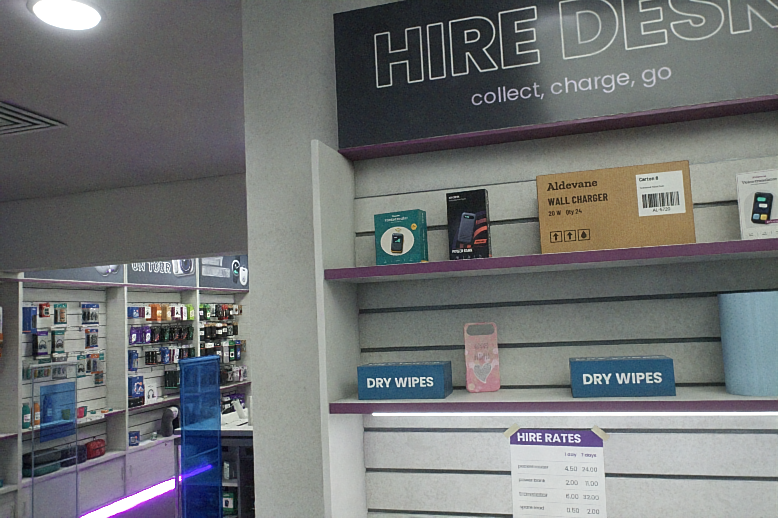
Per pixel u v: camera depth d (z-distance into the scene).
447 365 1.489
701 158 1.492
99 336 6.277
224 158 4.004
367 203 1.696
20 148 3.581
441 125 1.573
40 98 2.830
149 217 4.591
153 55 2.438
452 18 1.585
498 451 1.554
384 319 1.660
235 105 3.040
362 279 1.525
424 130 1.584
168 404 7.224
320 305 1.468
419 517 1.597
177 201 4.534
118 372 6.289
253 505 4.826
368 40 1.645
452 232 1.528
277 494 1.733
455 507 1.573
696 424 1.435
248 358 8.623
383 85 1.624
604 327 1.505
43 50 2.350
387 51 1.627
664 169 1.312
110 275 6.174
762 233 1.332
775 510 1.379
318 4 1.805
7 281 5.082
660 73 1.437
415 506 1.601
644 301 1.484
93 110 3.017
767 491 1.386
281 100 1.816
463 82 1.565
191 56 2.463
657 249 1.280
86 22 2.116
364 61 1.644
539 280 1.555
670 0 1.442
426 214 1.648
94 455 5.863
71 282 5.685
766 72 1.375
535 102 1.511
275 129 1.815
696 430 1.443
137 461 6.353
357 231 1.698
